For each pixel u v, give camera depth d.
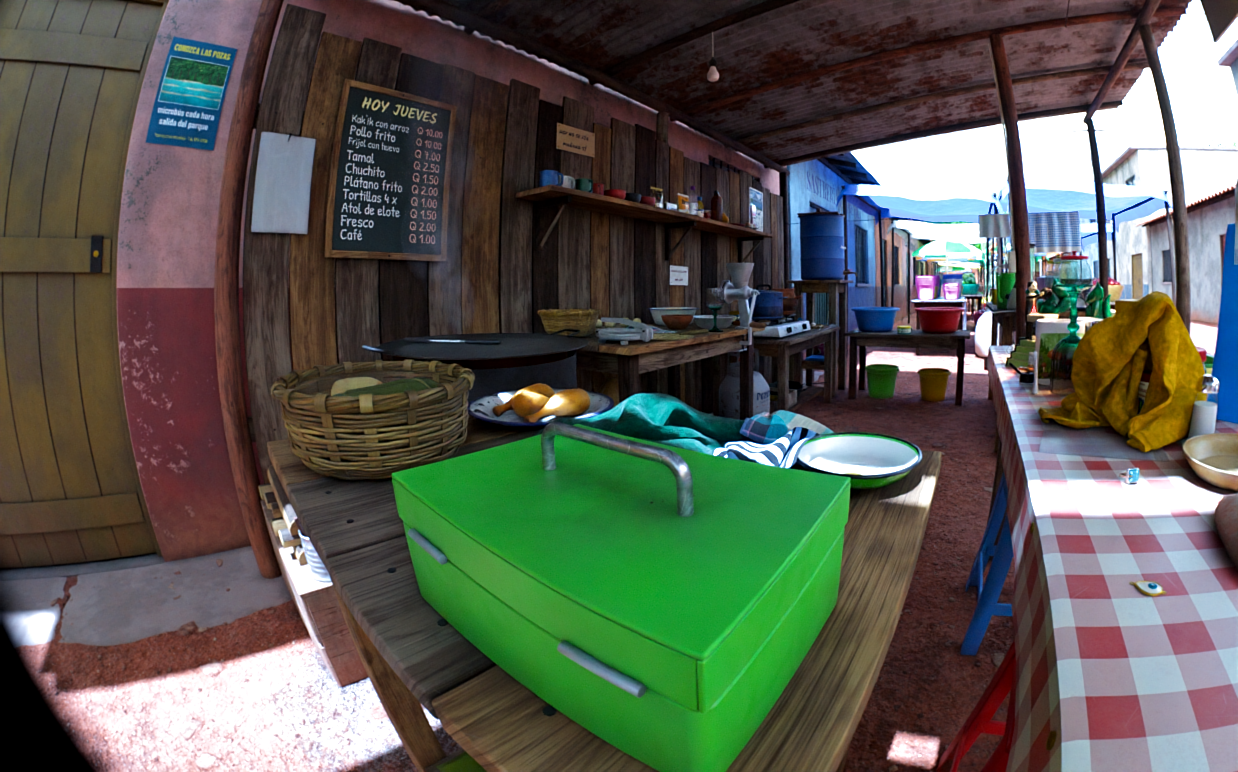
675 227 2.819
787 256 4.529
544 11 1.870
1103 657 0.139
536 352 1.232
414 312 1.511
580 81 2.552
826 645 0.207
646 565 0.163
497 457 0.271
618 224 2.503
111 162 0.643
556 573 0.152
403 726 0.401
